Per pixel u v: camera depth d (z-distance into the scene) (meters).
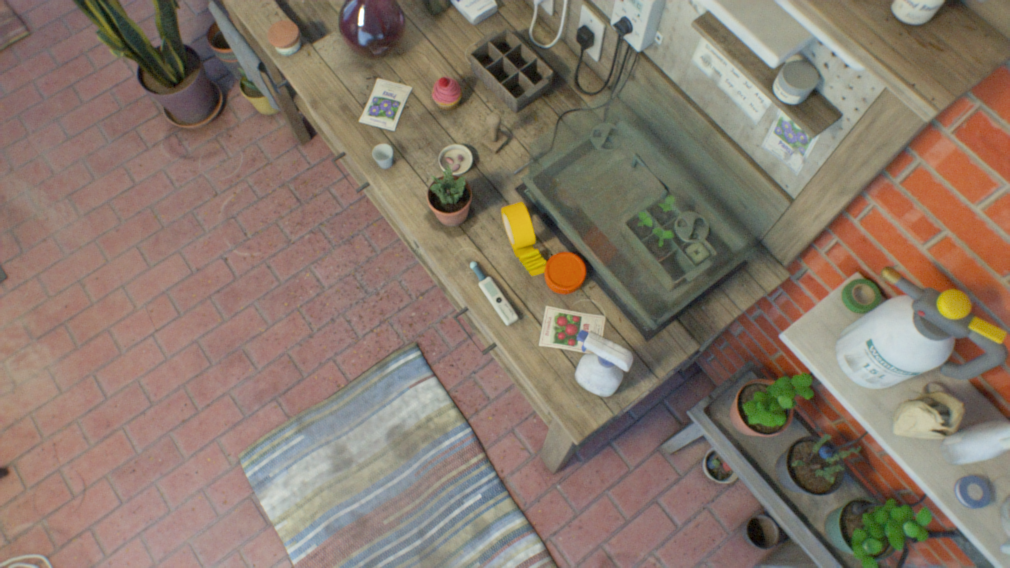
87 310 2.319
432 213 1.454
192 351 2.268
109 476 2.135
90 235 2.414
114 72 2.649
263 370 2.244
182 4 2.759
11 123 2.574
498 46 1.580
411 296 2.330
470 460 2.133
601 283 1.393
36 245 2.405
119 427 2.187
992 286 1.068
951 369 1.115
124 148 2.534
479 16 1.604
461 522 2.074
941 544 1.647
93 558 2.052
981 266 1.063
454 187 1.379
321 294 2.332
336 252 2.386
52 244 2.404
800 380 1.487
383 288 2.339
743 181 1.352
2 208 2.454
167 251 2.391
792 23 0.989
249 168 2.501
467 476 2.117
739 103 1.238
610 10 1.400
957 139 0.970
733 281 1.396
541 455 2.076
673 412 2.190
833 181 1.145
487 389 2.217
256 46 2.039
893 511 1.401
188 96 2.403
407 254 2.380
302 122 2.428
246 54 1.708
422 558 2.041
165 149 2.531
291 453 2.145
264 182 2.481
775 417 1.542
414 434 2.164
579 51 1.575
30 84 2.634
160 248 2.395
